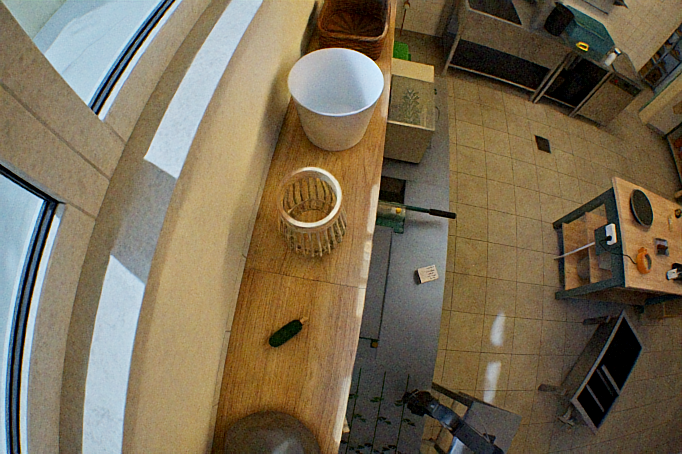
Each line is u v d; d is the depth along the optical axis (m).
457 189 2.536
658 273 1.394
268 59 0.521
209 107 0.349
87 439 0.223
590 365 1.688
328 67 0.629
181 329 0.368
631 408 1.862
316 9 0.811
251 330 0.571
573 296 2.043
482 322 2.201
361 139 0.699
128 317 0.267
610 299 2.066
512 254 2.366
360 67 0.609
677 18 1.341
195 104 0.344
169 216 0.309
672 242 1.465
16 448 0.159
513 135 2.735
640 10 1.592
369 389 1.256
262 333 0.570
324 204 0.632
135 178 0.314
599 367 1.605
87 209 0.278
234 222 0.523
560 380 2.026
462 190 2.534
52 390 0.221
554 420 1.918
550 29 2.041
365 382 1.266
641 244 1.459
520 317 2.206
